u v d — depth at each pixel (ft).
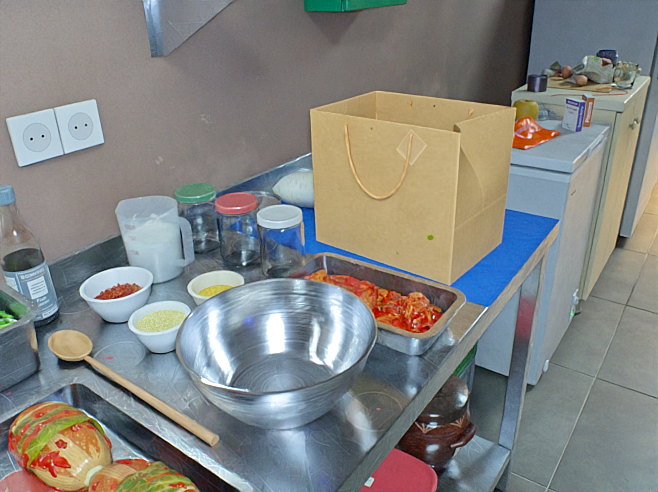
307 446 2.225
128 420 2.239
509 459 5.008
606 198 7.178
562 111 7.048
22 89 3.057
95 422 2.217
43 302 3.007
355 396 2.479
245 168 4.681
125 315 3.030
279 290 2.772
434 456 4.564
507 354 6.688
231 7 4.143
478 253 3.522
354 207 3.579
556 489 5.345
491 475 4.733
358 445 2.220
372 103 4.008
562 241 5.914
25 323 2.510
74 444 2.005
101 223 3.673
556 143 6.011
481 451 4.977
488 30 8.251
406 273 3.462
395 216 3.389
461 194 3.118
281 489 2.040
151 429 2.154
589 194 6.622
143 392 2.478
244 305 2.741
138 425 2.200
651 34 8.469
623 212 9.735
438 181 3.098
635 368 6.907
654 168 10.679
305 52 4.960
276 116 4.845
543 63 9.564
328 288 2.701
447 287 2.980
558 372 6.902
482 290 3.249
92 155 3.504
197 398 2.501
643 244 9.954
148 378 2.637
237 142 4.532
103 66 3.421
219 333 2.651
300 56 4.917
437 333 2.617
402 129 3.128
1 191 2.751
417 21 6.461
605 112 6.756
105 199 3.656
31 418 2.105
